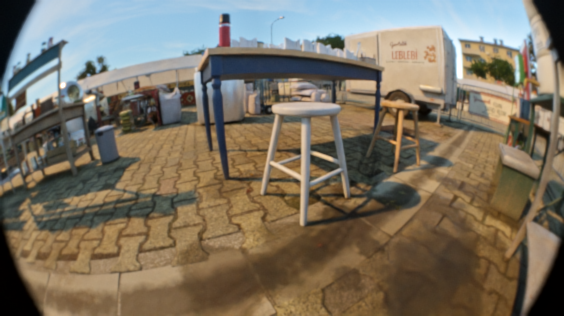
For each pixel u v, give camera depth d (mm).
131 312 273
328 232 684
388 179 1056
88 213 638
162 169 1273
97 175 1117
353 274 484
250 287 459
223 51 861
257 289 447
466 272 331
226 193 970
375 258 524
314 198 919
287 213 807
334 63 1282
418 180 1003
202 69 1340
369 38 3512
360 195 910
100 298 255
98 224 586
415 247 522
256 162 1381
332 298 405
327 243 629
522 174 368
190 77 11216
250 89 3903
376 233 643
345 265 520
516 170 410
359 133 2142
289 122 2843
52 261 225
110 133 1370
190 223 722
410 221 674
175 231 662
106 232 555
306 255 582
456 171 1047
